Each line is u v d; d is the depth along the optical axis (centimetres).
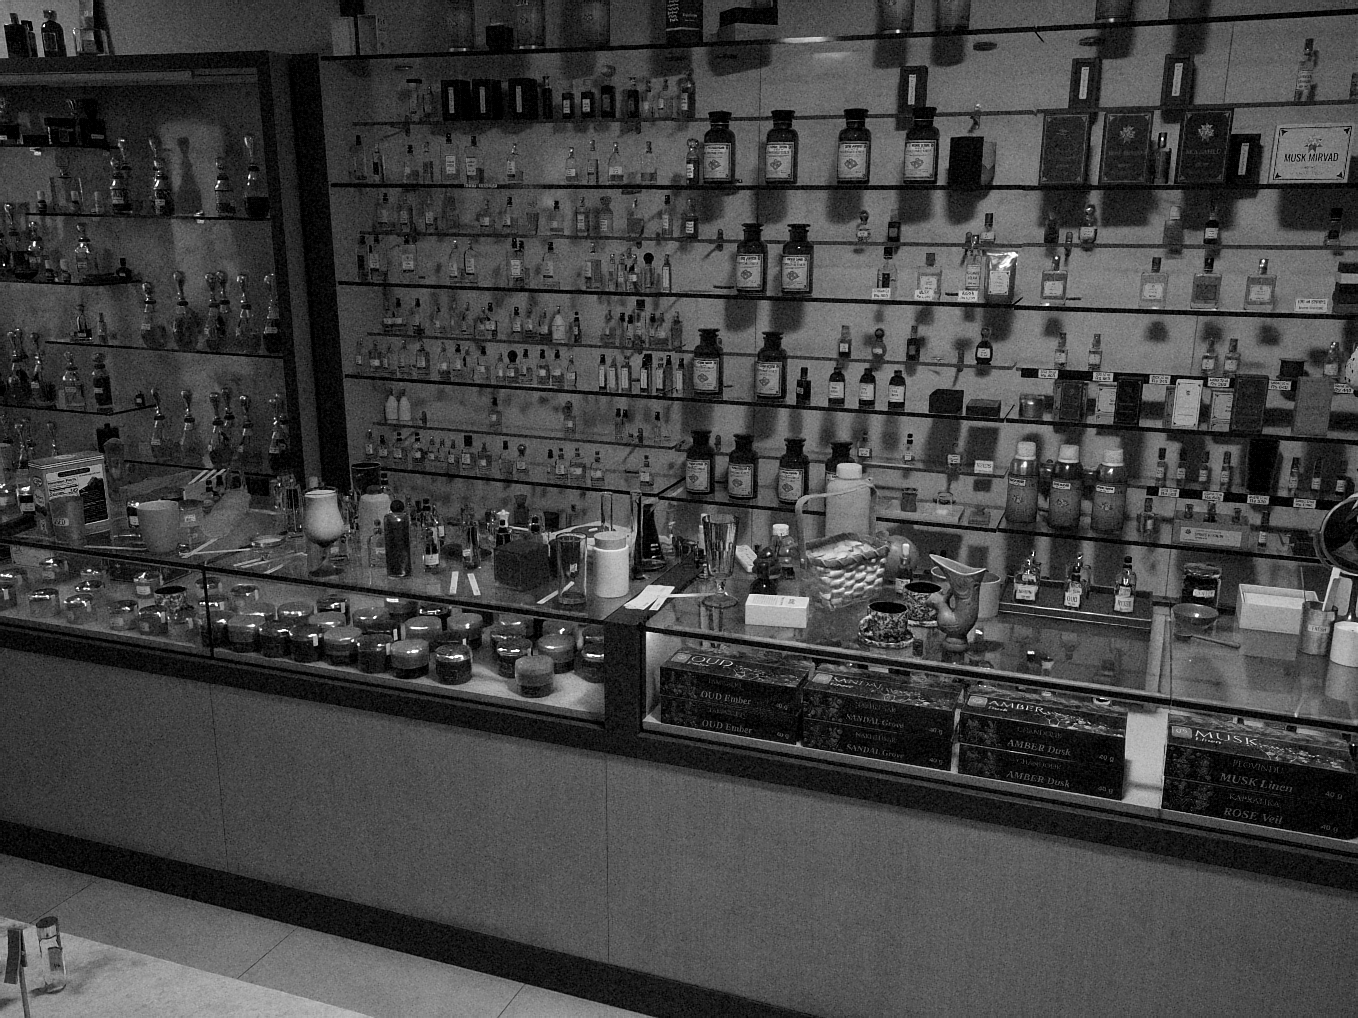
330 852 278.2
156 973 122.5
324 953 276.6
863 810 226.8
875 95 336.2
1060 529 324.0
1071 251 327.7
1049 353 336.1
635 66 358.6
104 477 300.4
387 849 271.8
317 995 262.4
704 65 351.2
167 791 292.4
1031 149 325.2
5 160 452.2
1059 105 320.3
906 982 232.3
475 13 373.3
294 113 378.2
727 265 363.1
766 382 344.8
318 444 403.9
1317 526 322.6
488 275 392.8
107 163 435.9
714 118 330.8
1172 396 317.7
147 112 424.4
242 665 275.7
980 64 324.7
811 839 232.3
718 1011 249.2
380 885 275.2
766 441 372.2
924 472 356.8
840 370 337.8
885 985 234.1
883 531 261.2
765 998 244.9
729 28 325.0
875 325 351.5
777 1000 243.9
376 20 360.9
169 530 278.4
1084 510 342.9
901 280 345.7
